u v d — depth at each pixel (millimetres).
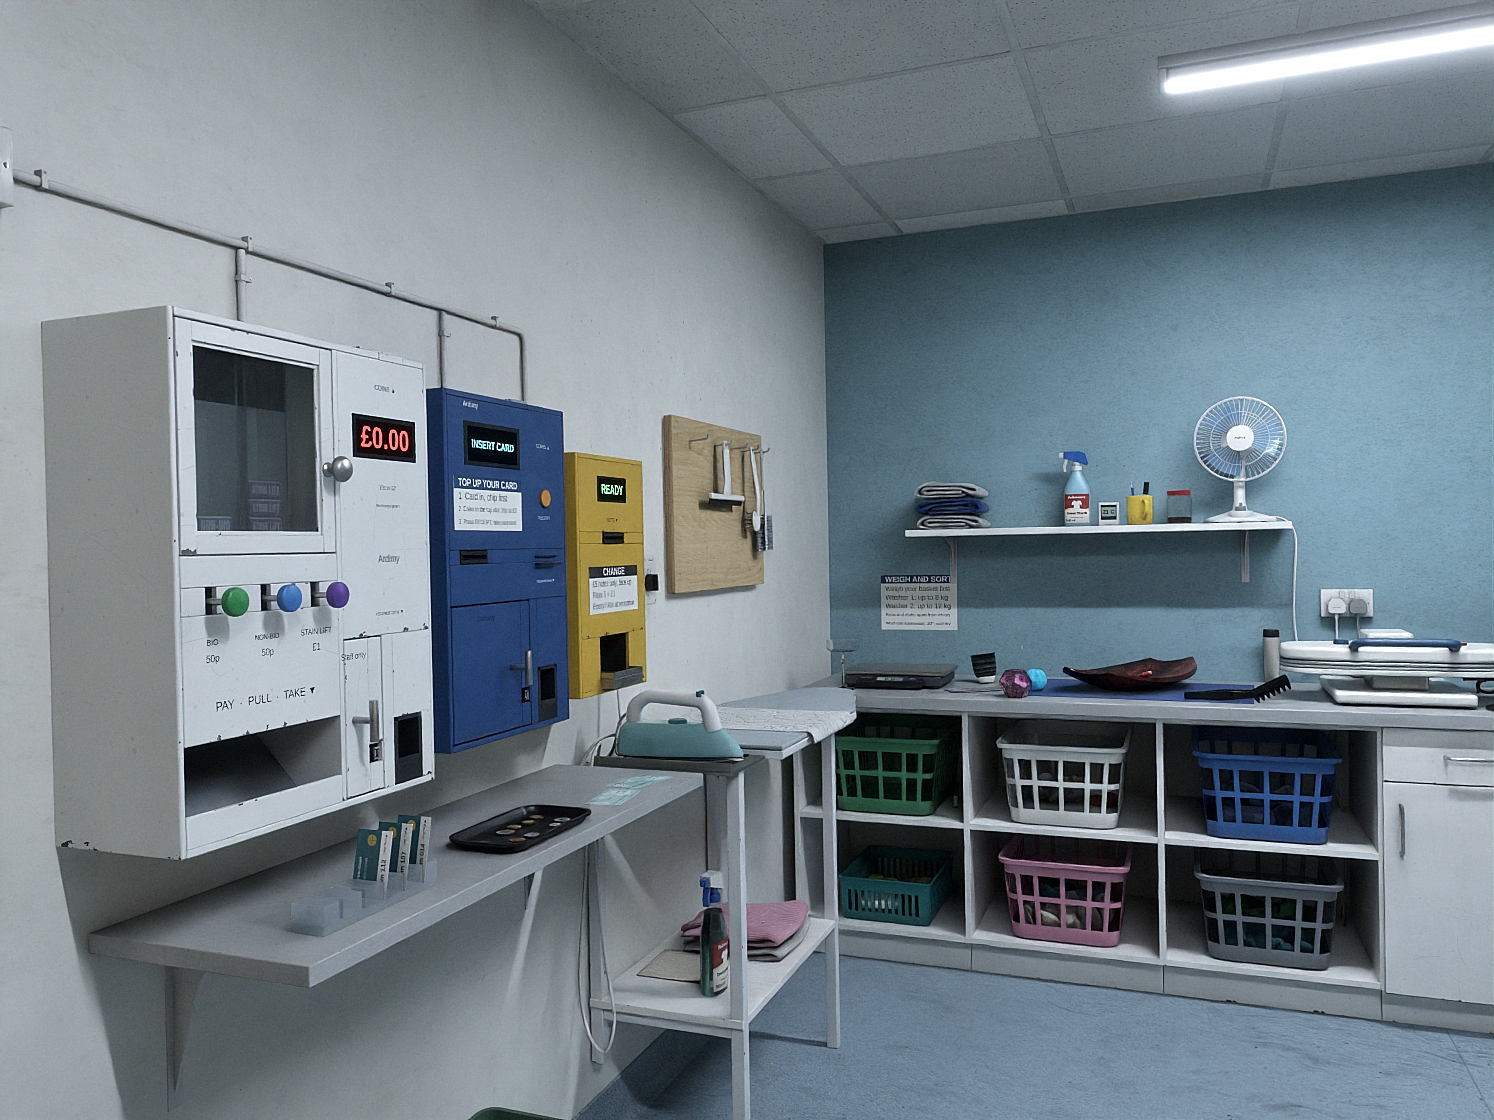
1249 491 3721
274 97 1675
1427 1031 3045
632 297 2759
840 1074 2857
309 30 1745
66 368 1314
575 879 2466
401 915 1417
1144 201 3788
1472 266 3479
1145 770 3840
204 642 1295
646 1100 2732
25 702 1304
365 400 1555
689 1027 2423
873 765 4191
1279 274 3676
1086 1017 3170
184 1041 1479
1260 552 3712
